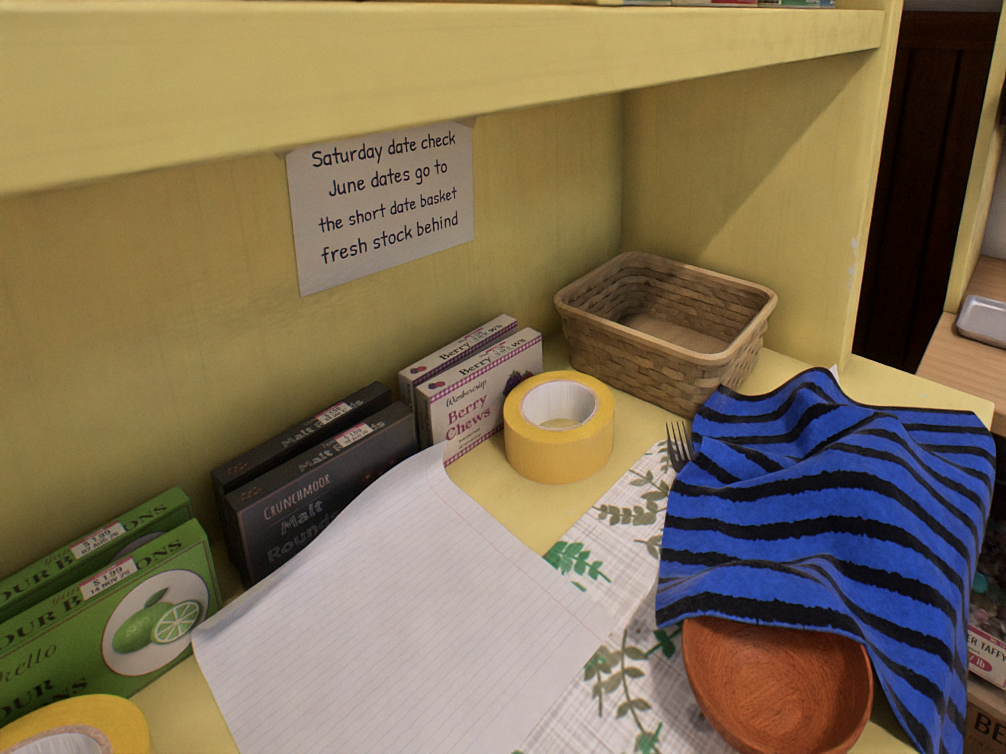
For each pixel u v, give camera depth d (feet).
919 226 4.277
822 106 2.303
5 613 1.207
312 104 0.539
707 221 2.739
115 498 1.468
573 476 1.911
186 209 1.476
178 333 1.513
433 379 1.946
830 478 1.705
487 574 1.601
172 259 1.472
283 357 1.747
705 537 1.692
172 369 1.517
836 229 2.375
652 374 2.240
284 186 1.658
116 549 1.352
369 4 0.570
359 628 1.460
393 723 1.261
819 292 2.478
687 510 1.791
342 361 1.907
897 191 4.316
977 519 1.833
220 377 1.615
